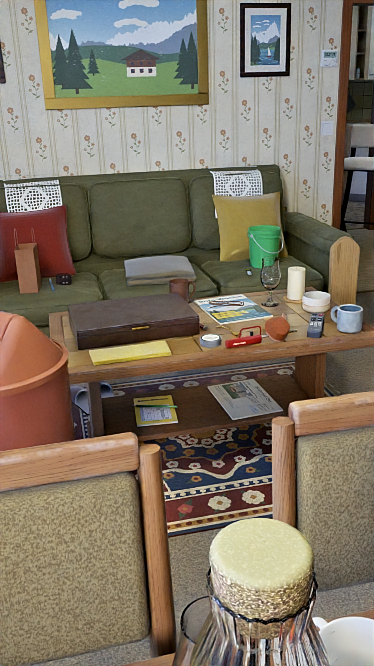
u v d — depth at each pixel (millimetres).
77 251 3416
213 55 3489
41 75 3320
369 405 747
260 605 349
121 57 3372
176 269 3076
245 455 2376
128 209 3437
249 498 2123
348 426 749
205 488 2184
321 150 3827
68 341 2126
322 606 1678
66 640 701
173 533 1965
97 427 2187
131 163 3588
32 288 2979
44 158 3468
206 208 3540
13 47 3244
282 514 757
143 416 2279
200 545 1919
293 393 2435
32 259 2930
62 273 3122
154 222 3476
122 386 2974
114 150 3541
